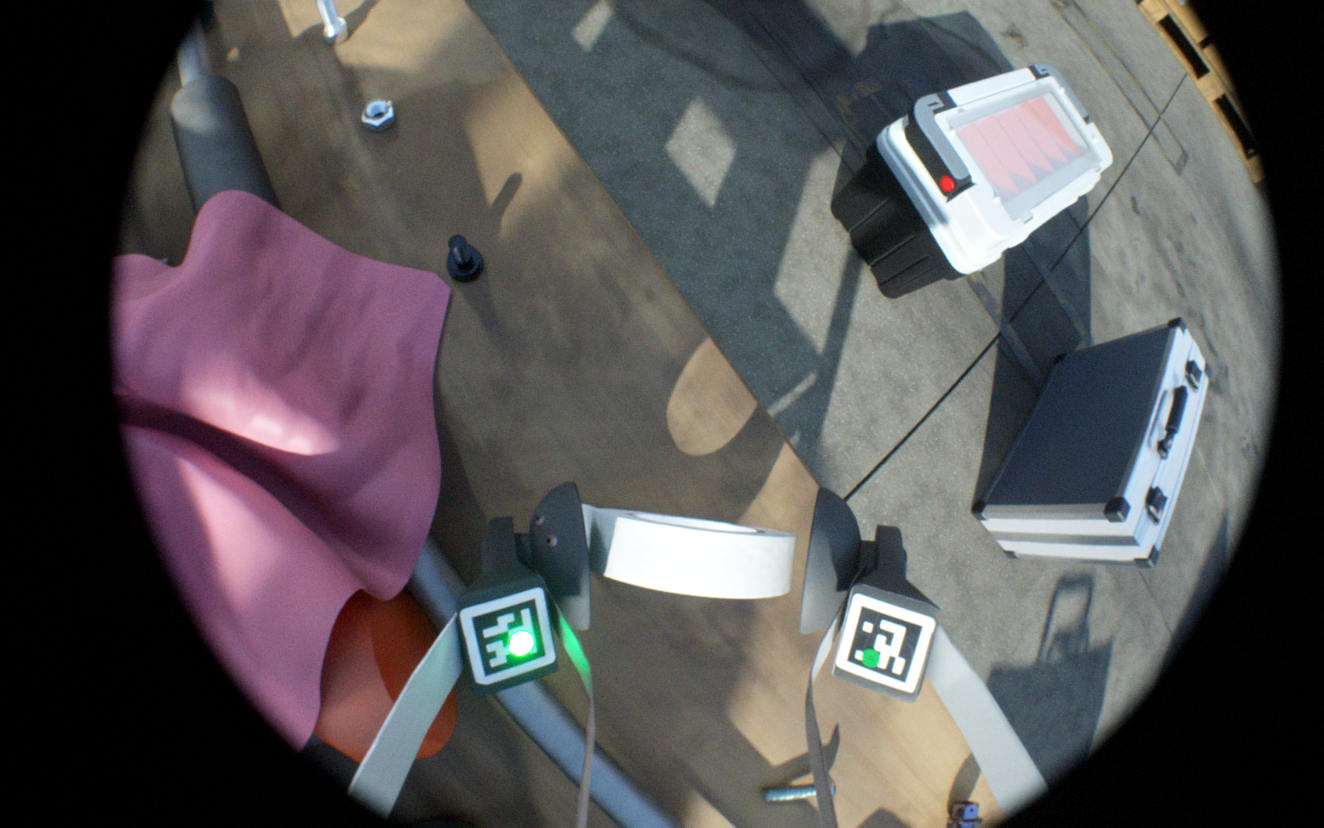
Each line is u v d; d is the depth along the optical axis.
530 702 0.133
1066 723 0.842
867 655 0.098
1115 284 1.236
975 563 0.889
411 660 0.123
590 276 0.202
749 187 0.980
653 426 0.192
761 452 0.200
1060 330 1.115
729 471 0.195
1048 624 0.896
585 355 0.193
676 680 0.168
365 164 0.189
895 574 0.106
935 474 0.917
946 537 0.888
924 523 0.884
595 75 0.964
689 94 1.008
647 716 0.161
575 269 0.201
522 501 0.173
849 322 0.956
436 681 0.079
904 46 1.247
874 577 0.105
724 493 0.192
